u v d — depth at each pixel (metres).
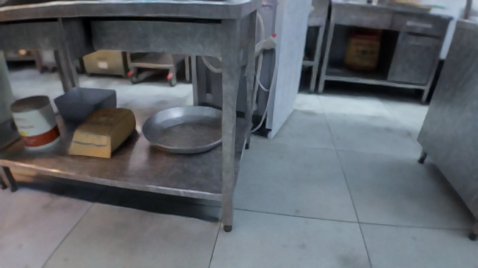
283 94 1.719
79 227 1.011
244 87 1.619
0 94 1.475
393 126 1.963
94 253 0.913
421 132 1.473
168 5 0.638
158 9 0.646
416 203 1.221
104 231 1.007
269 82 1.532
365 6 2.064
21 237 0.929
